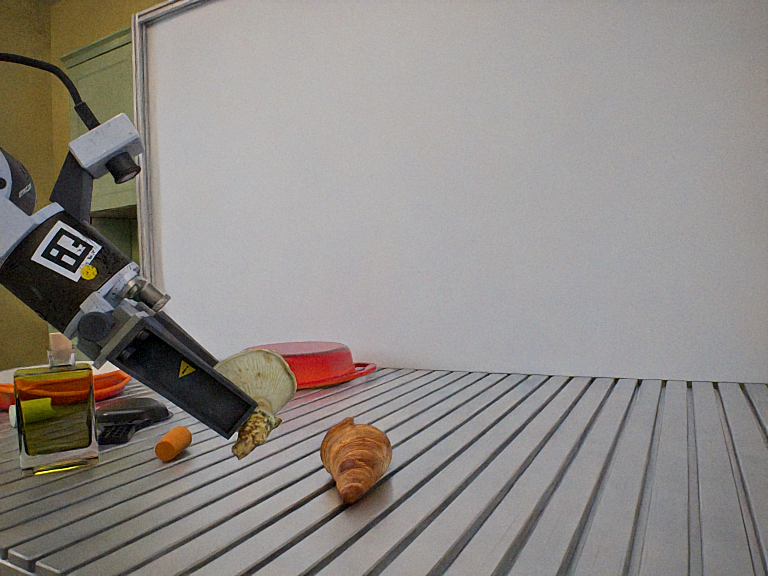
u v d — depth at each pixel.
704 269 0.947
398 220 1.223
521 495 0.509
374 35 1.231
